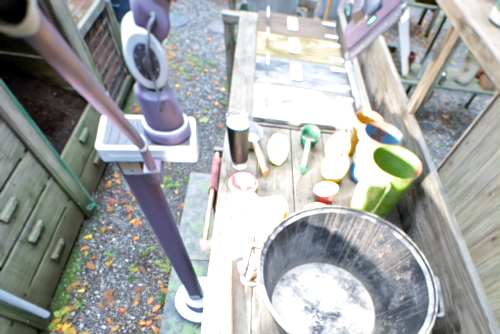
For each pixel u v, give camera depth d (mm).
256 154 731
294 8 1621
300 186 734
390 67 800
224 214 660
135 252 1588
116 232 1641
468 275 482
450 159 1370
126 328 1385
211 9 3156
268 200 540
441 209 558
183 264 1032
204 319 535
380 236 504
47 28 176
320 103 896
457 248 510
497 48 322
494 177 1113
